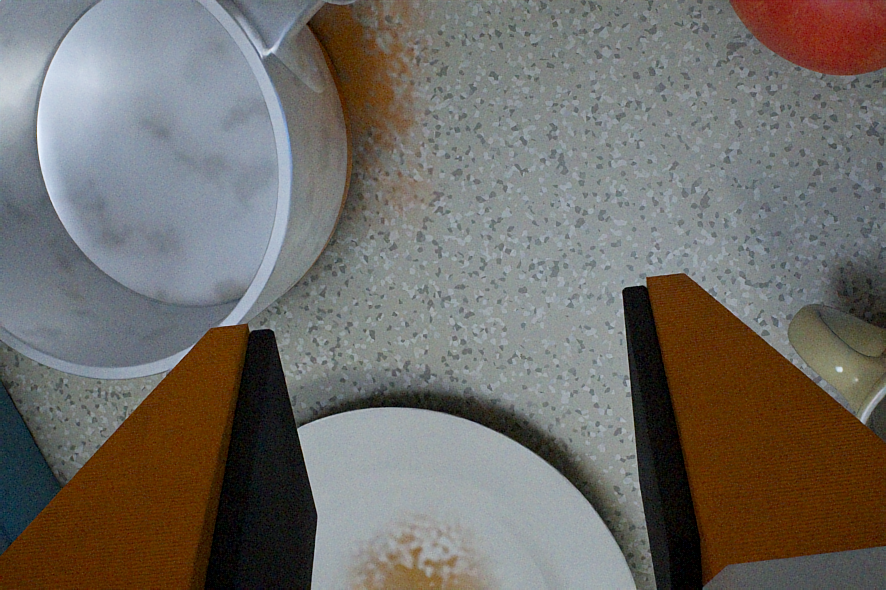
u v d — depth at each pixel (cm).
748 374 11.1
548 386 64.4
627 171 61.9
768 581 8.6
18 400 71.9
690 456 10.3
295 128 57.2
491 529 65.6
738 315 61.6
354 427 65.1
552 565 64.1
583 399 64.1
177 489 10.8
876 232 59.5
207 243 66.9
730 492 9.9
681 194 61.5
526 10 62.0
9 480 68.7
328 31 64.5
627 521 64.4
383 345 66.2
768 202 60.6
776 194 60.4
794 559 8.7
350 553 67.7
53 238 68.1
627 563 64.7
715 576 8.8
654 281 12.5
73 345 62.8
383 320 66.0
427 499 66.2
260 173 65.4
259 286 58.1
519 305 64.2
